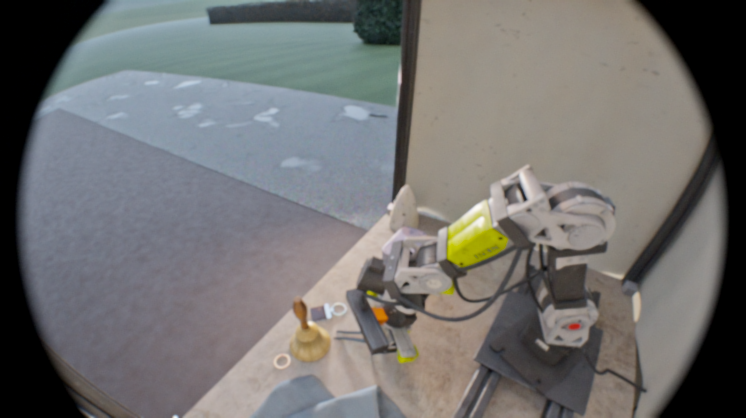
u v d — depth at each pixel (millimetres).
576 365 511
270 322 1461
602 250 350
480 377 508
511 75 624
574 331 447
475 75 665
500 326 584
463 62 664
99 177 2642
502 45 597
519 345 541
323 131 3480
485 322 644
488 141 731
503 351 541
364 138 3321
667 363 457
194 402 1132
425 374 552
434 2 612
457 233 419
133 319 1433
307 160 2873
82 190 2454
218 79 5917
